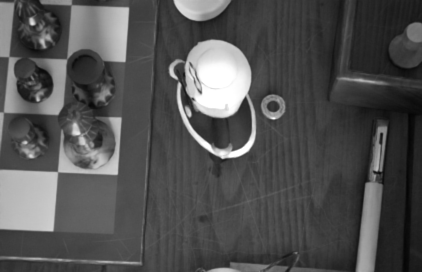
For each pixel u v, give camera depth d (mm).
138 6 736
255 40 744
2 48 729
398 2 742
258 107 733
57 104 720
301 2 751
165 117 732
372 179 707
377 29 737
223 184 721
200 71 583
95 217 702
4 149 713
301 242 711
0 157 712
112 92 715
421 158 724
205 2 727
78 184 707
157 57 742
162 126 730
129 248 697
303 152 726
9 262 709
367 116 731
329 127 730
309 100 734
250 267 704
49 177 708
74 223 701
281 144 727
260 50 743
